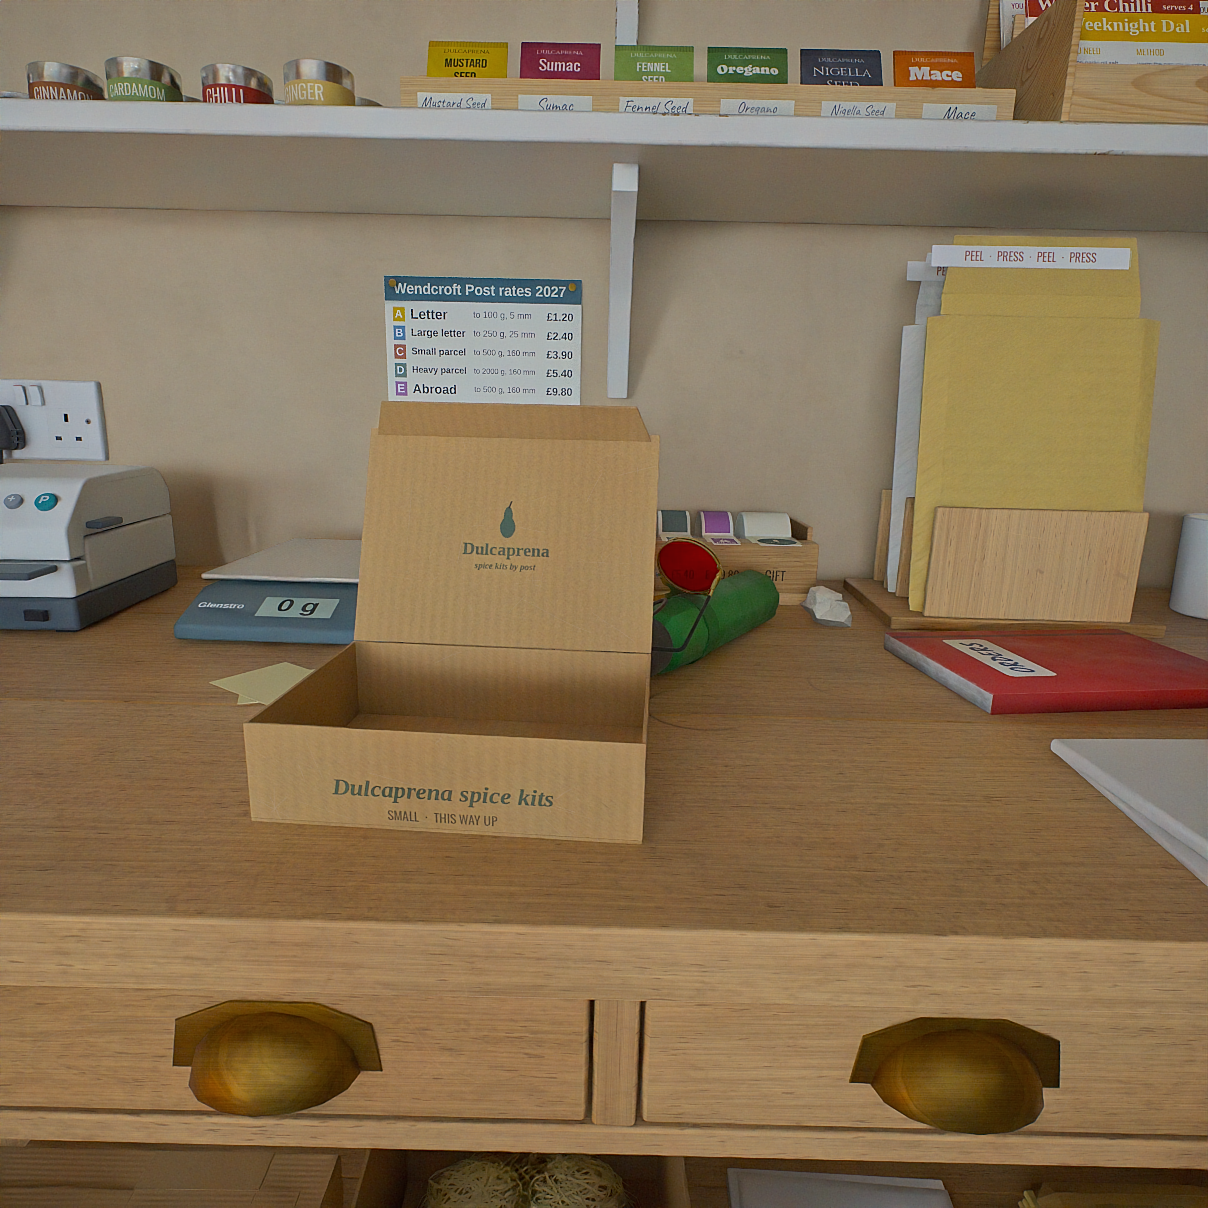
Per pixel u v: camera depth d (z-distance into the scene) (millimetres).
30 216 845
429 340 867
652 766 434
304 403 888
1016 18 696
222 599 653
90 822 364
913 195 722
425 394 881
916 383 781
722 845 357
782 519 837
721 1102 356
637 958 300
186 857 338
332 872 329
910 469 790
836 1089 354
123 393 887
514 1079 354
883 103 655
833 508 911
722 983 302
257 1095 328
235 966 302
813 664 616
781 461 899
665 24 799
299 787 362
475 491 490
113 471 705
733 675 586
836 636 695
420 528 489
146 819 367
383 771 357
